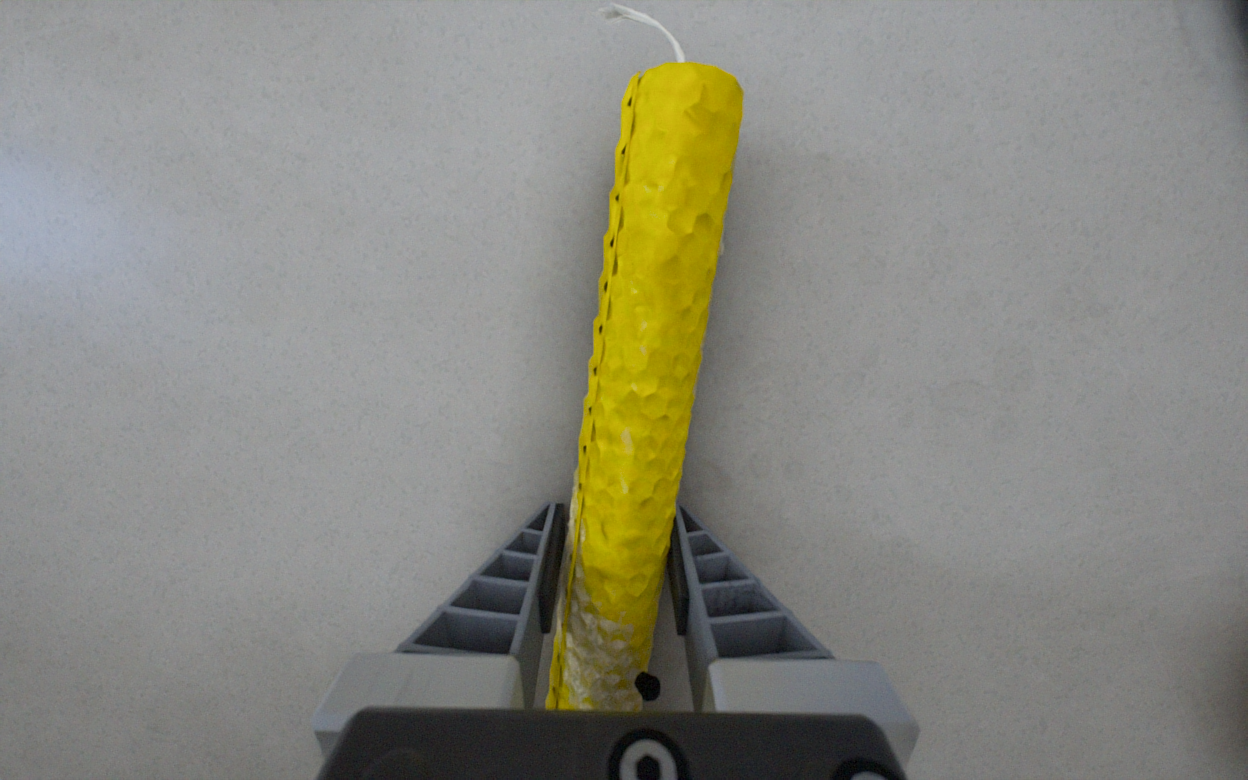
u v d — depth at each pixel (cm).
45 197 12.3
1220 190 11.6
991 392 12.3
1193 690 13.3
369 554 13.4
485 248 12.2
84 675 14.1
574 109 11.7
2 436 13.2
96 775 14.6
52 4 11.6
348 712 6.3
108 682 14.1
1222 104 11.3
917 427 12.5
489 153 11.9
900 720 6.2
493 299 12.3
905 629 13.3
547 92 11.6
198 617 13.8
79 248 12.4
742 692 6.6
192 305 12.6
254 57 11.7
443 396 12.7
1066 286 11.9
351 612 13.6
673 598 10.5
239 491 13.2
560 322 12.4
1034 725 13.6
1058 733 13.6
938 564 13.0
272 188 12.1
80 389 12.9
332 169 12.0
